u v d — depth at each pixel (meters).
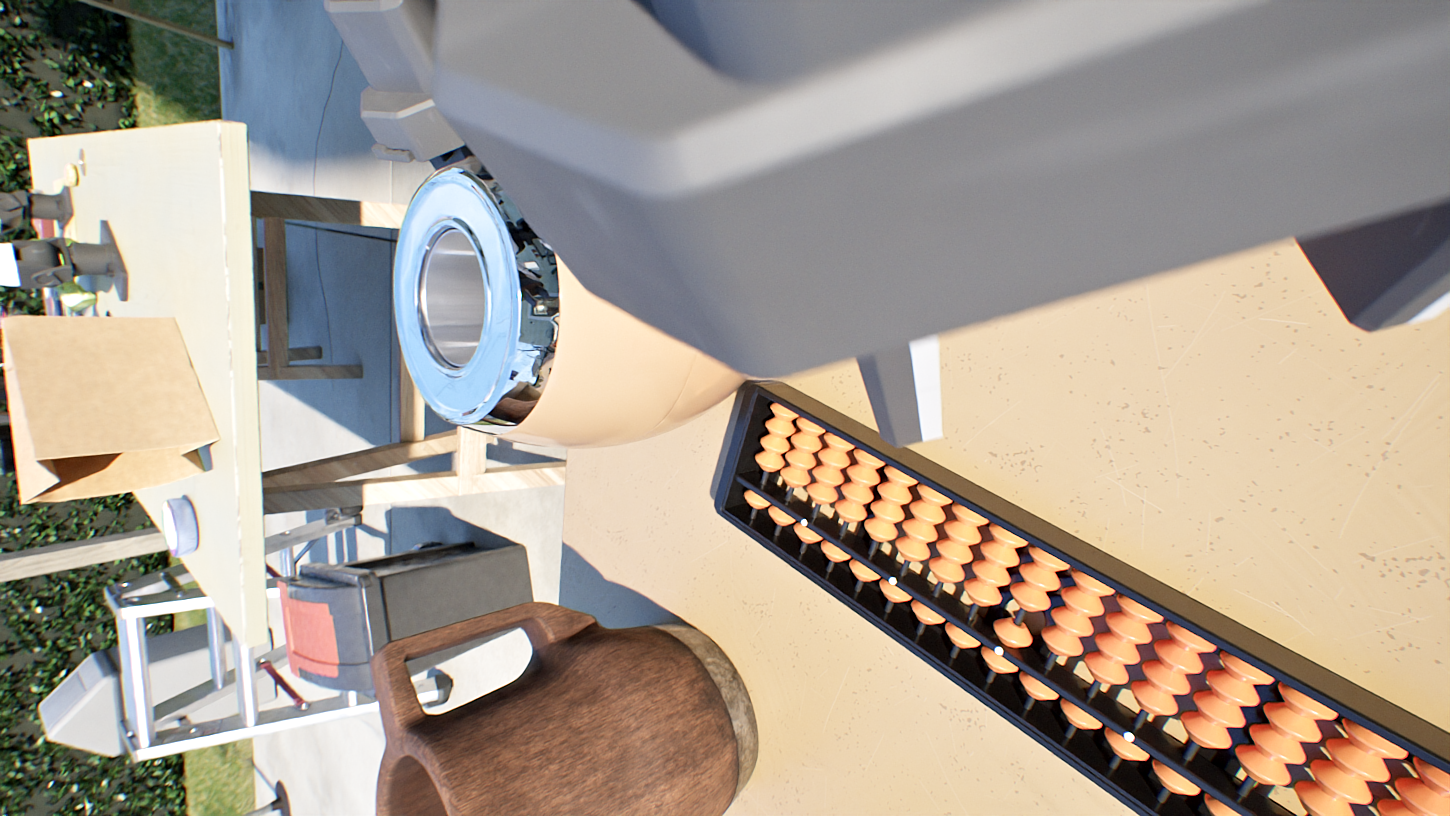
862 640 0.366
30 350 1.054
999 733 0.322
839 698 0.379
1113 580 0.263
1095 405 0.282
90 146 1.568
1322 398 0.236
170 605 1.921
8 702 4.646
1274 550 0.248
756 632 0.414
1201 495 0.261
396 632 1.656
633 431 0.332
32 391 1.011
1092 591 0.272
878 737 0.365
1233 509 0.255
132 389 1.085
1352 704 0.224
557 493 1.827
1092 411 0.283
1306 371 0.238
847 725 0.377
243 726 2.053
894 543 0.348
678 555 0.451
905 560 0.330
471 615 1.804
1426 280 0.088
